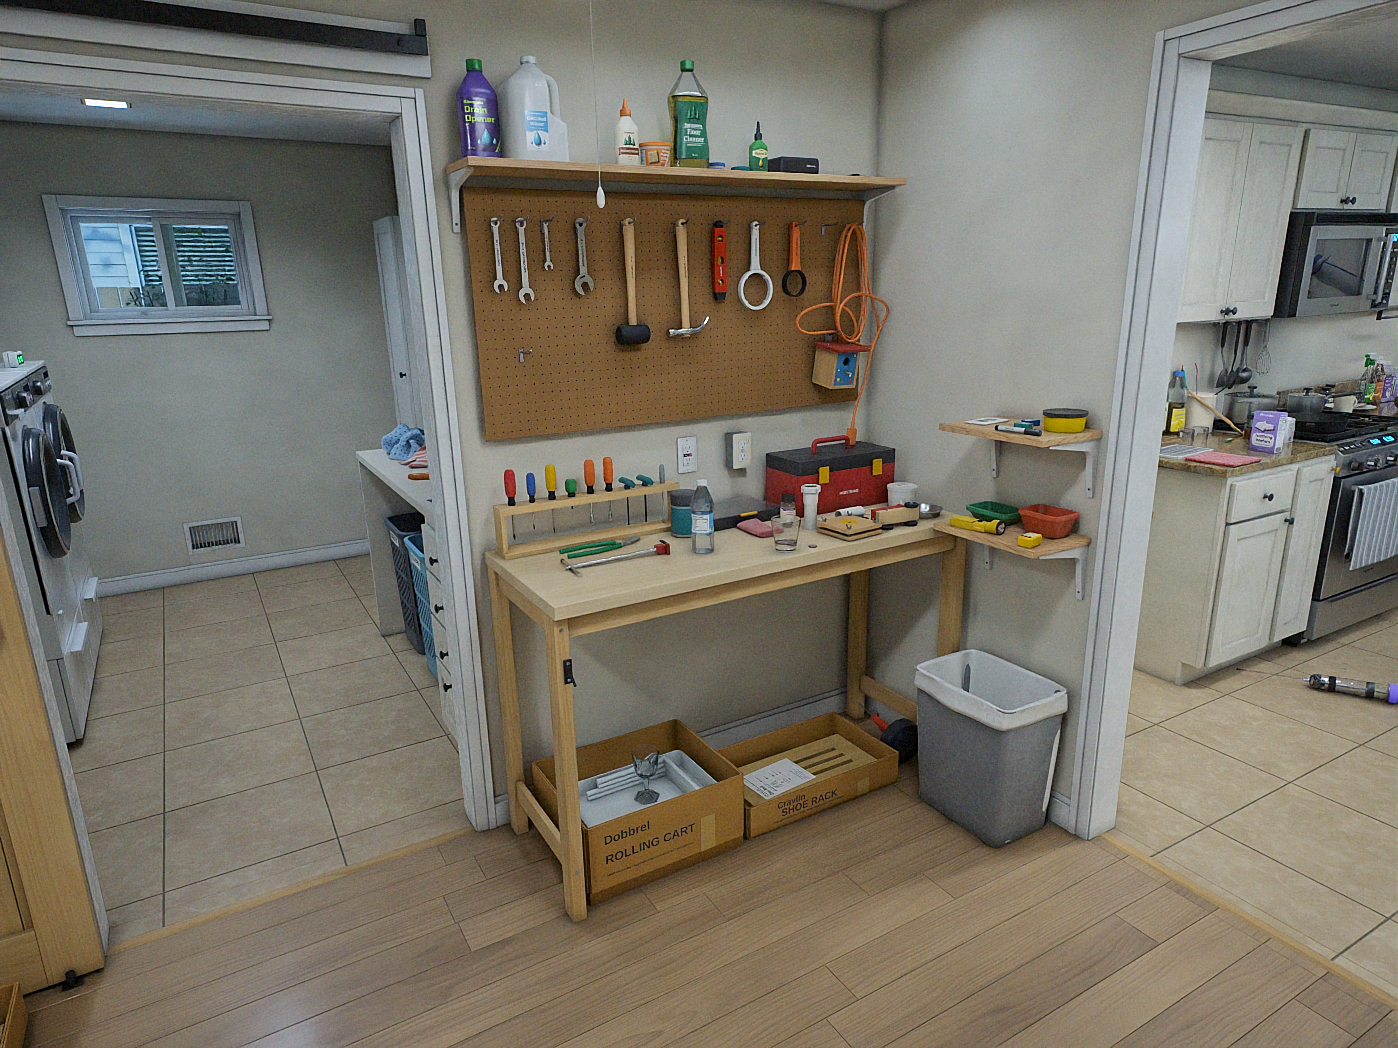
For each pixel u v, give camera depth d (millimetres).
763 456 2959
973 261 2642
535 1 2269
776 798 2663
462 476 2431
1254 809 2754
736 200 2650
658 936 2268
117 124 4419
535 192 2339
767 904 2374
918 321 2872
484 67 2241
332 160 5038
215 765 3148
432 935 2294
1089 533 2443
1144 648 3680
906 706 3104
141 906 2440
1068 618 2548
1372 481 3772
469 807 2750
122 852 2677
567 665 2131
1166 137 2091
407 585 3950
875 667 3345
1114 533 2367
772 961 2177
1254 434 3564
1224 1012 2011
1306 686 3552
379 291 5316
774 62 2652
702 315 2678
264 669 3935
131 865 2615
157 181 4655
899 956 2185
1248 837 2619
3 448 2990
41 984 2146
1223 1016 2001
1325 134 3622
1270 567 3553
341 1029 2016
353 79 2100
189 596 4912
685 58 2507
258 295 4986
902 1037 1955
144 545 4993
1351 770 2959
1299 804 2776
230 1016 2063
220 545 5209
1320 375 4685
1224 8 1953
